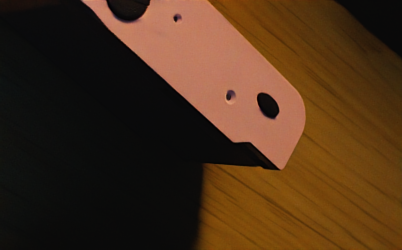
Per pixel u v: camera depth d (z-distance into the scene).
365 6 1.596
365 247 0.503
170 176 0.428
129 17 0.340
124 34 0.341
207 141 0.381
